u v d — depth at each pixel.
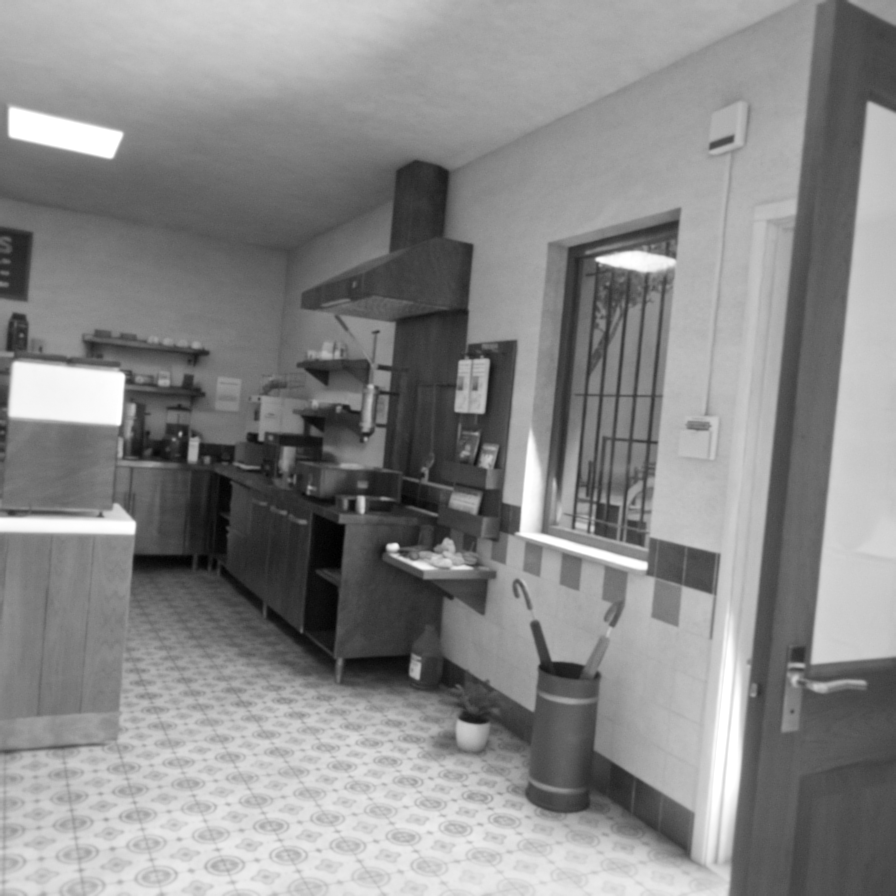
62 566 3.274
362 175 5.274
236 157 5.136
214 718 3.796
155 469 6.800
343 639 4.392
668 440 3.169
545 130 4.075
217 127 4.613
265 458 6.255
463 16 3.115
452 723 4.009
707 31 3.053
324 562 4.836
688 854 2.930
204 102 4.248
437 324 4.948
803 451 1.430
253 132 4.641
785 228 2.826
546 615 3.782
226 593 6.345
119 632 3.386
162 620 5.401
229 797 3.044
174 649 4.795
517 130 4.219
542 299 3.997
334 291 4.724
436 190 4.926
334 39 3.403
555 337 4.044
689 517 3.044
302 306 5.232
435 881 2.609
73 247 6.995
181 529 6.923
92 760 3.247
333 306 4.986
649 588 3.200
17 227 6.798
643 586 3.230
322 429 6.583
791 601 1.440
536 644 3.304
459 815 3.067
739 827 1.455
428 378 5.004
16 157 5.585
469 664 4.356
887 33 1.468
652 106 3.385
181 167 5.465
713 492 2.950
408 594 4.549
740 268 2.912
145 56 3.743
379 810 3.049
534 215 4.109
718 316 2.988
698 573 2.983
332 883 2.545
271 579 5.393
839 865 1.560
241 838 2.762
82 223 7.015
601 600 3.450
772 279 2.833
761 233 2.821
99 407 3.364
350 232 6.394
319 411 5.980
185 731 3.616
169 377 7.268
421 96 3.913
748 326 2.840
